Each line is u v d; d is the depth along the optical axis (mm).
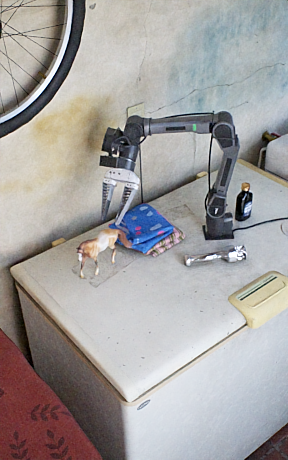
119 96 1964
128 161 1777
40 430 1307
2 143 1756
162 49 1989
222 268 1811
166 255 1870
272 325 1801
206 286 1745
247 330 1706
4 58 1632
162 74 2043
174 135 2230
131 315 1654
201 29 2062
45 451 1265
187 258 1801
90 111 1915
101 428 1728
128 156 1780
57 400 1371
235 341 1689
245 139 2534
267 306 1672
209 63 2169
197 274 1791
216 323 1623
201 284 1753
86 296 1724
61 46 1629
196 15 2017
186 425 1742
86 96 1876
